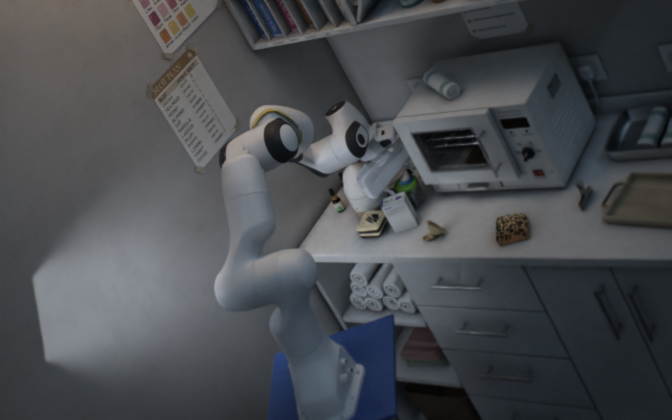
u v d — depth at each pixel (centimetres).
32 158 252.8
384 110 341.5
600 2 272.5
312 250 310.0
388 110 340.5
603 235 250.3
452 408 324.7
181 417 276.8
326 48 335.4
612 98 287.3
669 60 270.6
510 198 281.5
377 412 235.6
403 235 292.6
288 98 320.0
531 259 257.4
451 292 284.5
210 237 291.1
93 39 269.7
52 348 251.0
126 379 265.5
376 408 236.9
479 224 278.9
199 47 295.9
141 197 275.3
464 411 322.1
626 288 247.2
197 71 294.2
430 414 334.6
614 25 274.4
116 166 270.5
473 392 307.5
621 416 277.0
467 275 276.4
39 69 256.9
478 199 288.6
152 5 285.0
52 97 258.8
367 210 306.2
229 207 243.2
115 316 265.2
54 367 250.8
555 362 278.3
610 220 251.3
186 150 288.1
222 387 288.2
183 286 282.2
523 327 276.8
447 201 295.4
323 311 320.9
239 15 305.7
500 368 293.2
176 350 278.1
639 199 253.3
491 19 294.9
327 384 240.3
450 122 276.2
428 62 318.2
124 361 265.6
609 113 290.8
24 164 251.0
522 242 263.5
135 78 278.2
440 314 293.2
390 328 257.7
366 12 282.1
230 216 242.8
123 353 265.7
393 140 289.9
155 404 271.2
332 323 323.2
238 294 237.9
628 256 240.0
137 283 271.2
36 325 248.5
